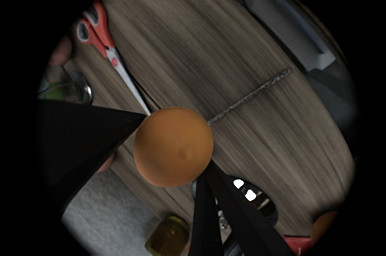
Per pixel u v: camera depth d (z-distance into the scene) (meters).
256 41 0.111
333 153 0.119
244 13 0.105
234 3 0.104
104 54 0.180
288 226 0.184
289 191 0.159
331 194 0.135
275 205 0.177
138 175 0.312
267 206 0.176
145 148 0.070
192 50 0.138
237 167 0.178
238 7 0.105
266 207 0.177
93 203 0.316
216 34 0.122
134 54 0.171
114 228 0.316
